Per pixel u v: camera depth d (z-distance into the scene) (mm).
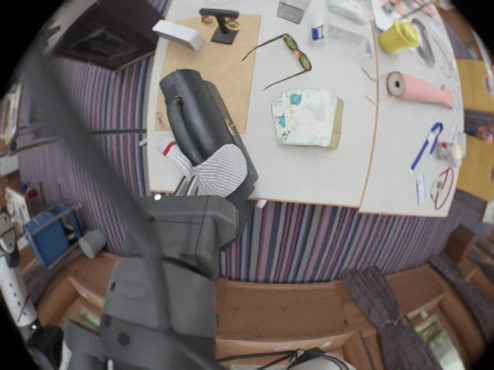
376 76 362
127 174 1236
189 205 144
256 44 348
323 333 993
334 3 242
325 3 264
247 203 1137
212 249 124
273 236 1424
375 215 1351
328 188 503
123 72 894
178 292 81
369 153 458
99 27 267
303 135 389
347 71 368
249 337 974
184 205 143
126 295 64
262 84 399
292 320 1148
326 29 289
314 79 387
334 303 1297
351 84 383
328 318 1142
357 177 487
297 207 1328
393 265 1608
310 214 1349
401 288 1322
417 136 420
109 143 1127
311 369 116
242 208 1150
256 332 1033
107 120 1047
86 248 1296
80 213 1409
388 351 616
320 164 477
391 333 741
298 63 371
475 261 1125
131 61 840
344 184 497
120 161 1193
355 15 251
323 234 1418
